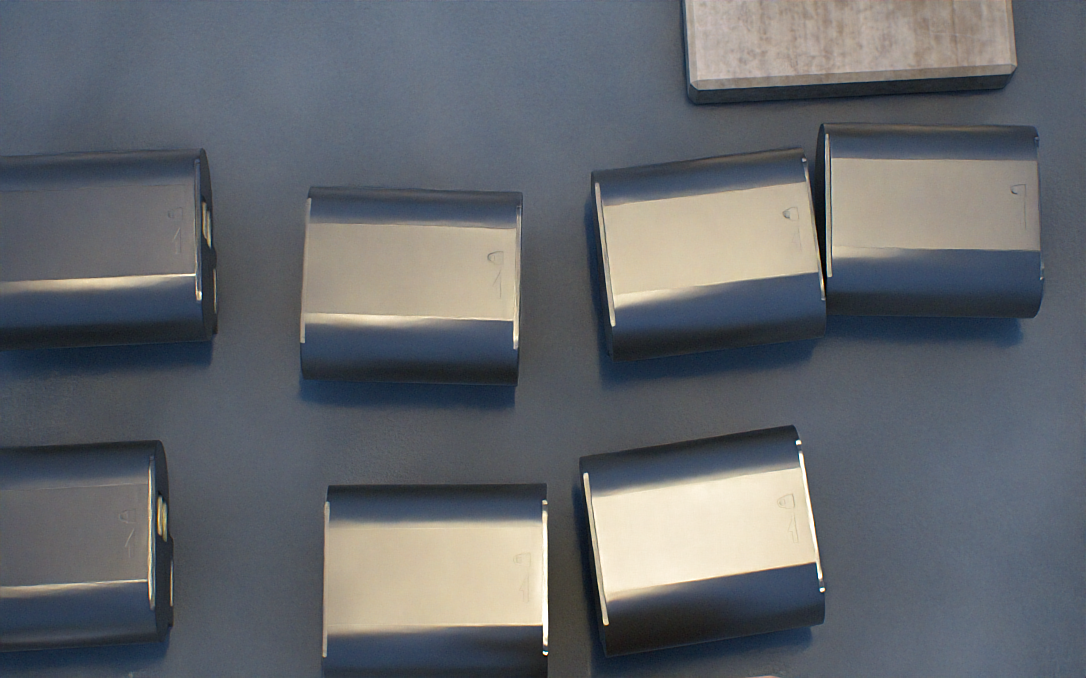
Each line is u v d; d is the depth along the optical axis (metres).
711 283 0.594
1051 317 0.627
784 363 0.623
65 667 0.602
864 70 0.629
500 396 0.620
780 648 0.605
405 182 0.635
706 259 0.596
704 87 0.629
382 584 0.575
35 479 0.581
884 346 0.625
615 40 0.645
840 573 0.610
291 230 0.631
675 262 0.596
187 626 0.605
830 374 0.623
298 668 0.602
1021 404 0.621
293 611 0.606
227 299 0.626
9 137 0.636
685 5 0.635
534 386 0.621
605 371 0.622
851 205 0.600
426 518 0.579
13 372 0.621
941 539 0.612
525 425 0.619
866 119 0.640
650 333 0.595
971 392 0.622
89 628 0.576
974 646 0.606
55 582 0.574
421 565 0.576
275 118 0.639
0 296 0.592
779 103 0.641
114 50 0.643
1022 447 0.619
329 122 0.638
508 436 0.618
